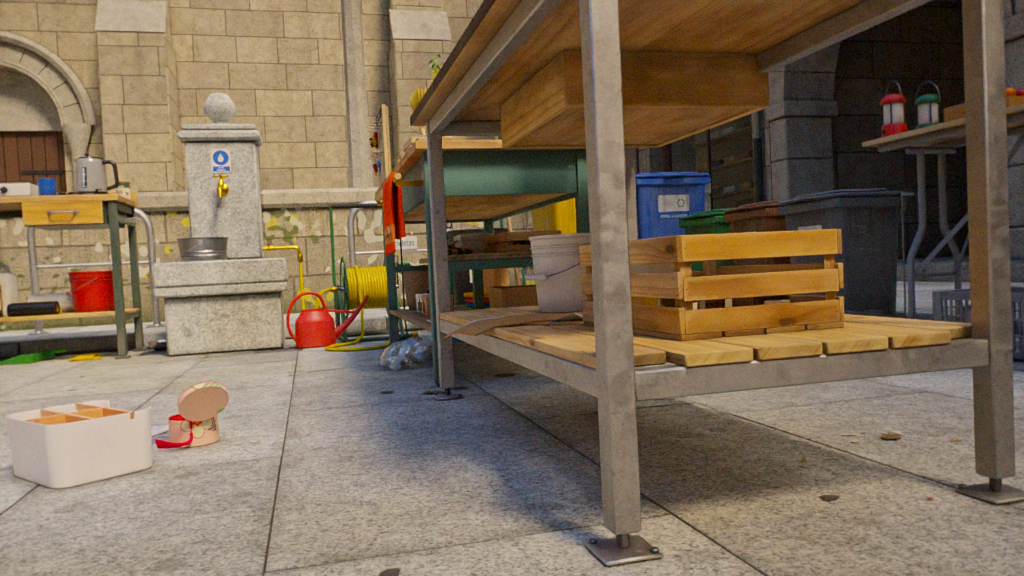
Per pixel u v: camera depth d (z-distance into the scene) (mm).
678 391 1031
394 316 3997
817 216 3342
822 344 1096
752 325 1221
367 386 2665
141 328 4528
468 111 2187
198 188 4427
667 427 1785
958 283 3000
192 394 1750
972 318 1189
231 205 4475
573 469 1462
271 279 4160
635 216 2468
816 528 1088
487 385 2547
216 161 4445
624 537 1024
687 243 1184
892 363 1117
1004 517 1094
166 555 1108
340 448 1735
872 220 3258
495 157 2609
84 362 4006
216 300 4128
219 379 3049
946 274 2987
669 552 1027
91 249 5706
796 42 1575
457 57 1622
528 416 1992
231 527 1219
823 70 8585
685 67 1672
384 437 1827
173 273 4034
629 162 2459
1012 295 2486
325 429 1957
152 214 5808
